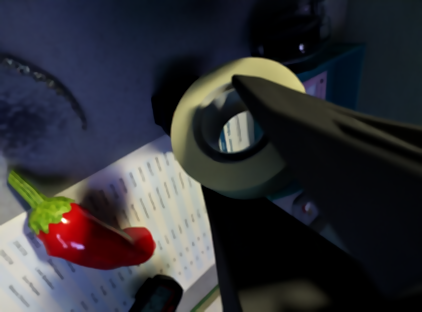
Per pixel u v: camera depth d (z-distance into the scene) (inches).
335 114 3.57
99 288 10.24
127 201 9.95
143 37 8.58
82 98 7.88
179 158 4.43
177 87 8.67
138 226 10.62
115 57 8.17
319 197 2.37
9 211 7.46
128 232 9.28
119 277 10.74
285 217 4.94
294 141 2.66
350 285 4.38
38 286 8.62
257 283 3.98
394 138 3.42
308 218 21.88
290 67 13.33
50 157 7.76
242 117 12.98
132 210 10.21
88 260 7.77
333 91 18.15
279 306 3.85
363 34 17.18
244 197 4.39
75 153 8.20
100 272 10.05
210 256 14.56
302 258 4.47
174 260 12.67
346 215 2.11
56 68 7.22
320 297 4.10
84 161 8.46
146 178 10.23
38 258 8.36
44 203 7.25
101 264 8.09
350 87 17.27
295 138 2.65
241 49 11.63
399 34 15.90
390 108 17.88
